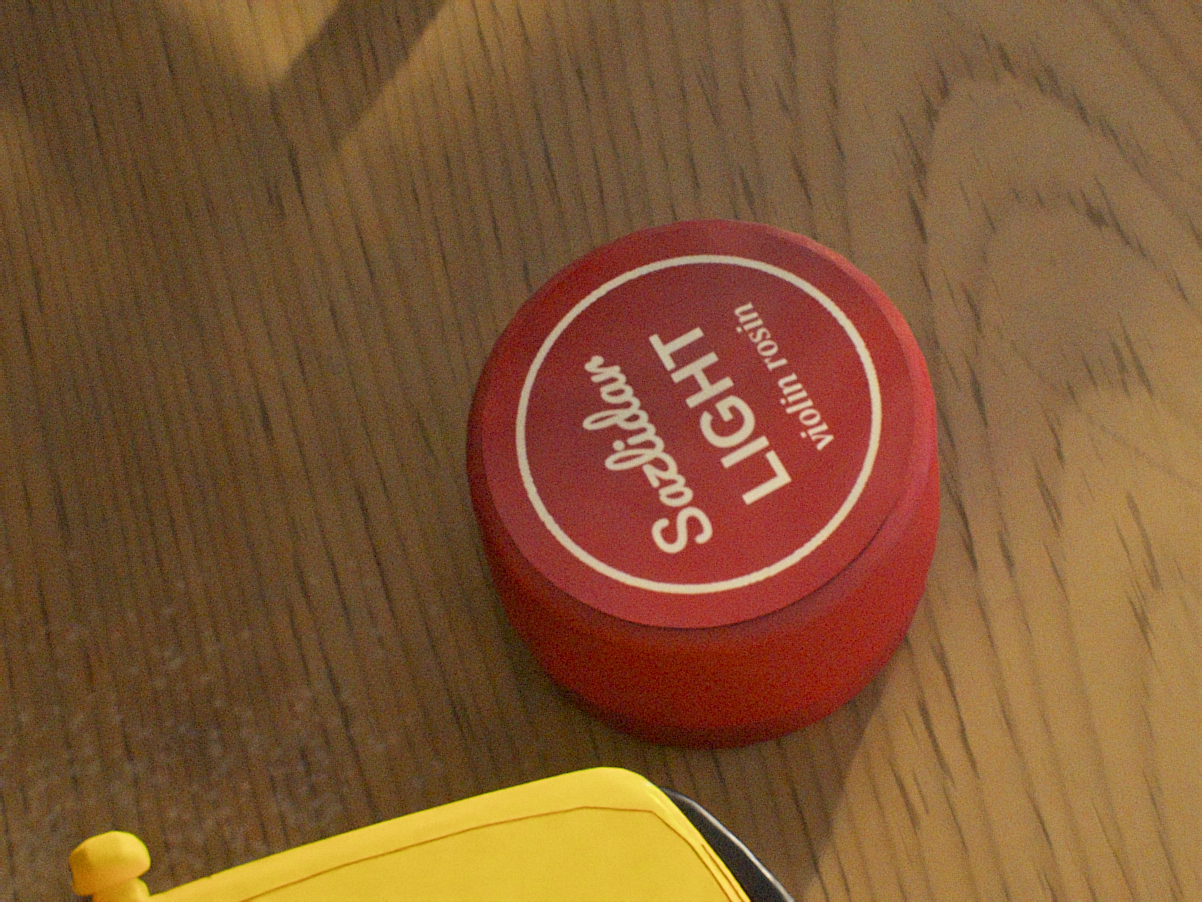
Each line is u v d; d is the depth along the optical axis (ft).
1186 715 1.107
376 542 1.181
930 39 1.268
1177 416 1.167
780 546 1.068
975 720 1.116
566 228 1.242
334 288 1.241
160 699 1.158
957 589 1.142
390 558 1.177
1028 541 1.149
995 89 1.251
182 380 1.228
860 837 1.098
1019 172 1.230
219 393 1.223
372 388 1.215
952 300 1.204
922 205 1.228
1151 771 1.098
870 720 1.120
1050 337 1.191
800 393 1.097
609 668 1.079
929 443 1.085
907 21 1.273
